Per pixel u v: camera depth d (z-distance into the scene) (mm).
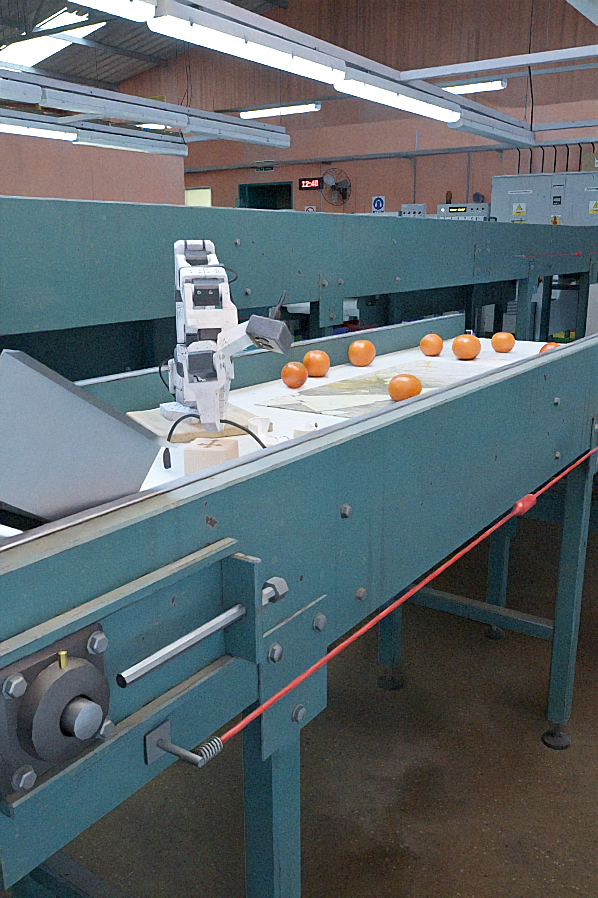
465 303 4624
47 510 596
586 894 1523
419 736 2013
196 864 1601
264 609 767
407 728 2046
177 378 1181
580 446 1660
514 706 2141
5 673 512
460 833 1682
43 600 541
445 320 2199
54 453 587
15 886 1230
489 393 1181
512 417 1281
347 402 1333
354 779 1852
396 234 2390
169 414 1147
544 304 5498
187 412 1132
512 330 10026
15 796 536
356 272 2230
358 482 886
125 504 630
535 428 1390
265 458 772
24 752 531
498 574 2452
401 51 14906
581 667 2336
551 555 3172
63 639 551
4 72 4444
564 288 5509
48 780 552
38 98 4620
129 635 616
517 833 1681
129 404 1259
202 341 886
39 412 567
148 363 2557
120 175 10078
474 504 1195
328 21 15627
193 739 703
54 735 527
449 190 10522
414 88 4120
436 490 1069
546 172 9765
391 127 10802
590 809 1751
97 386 1199
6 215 1298
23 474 570
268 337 871
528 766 1896
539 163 9790
